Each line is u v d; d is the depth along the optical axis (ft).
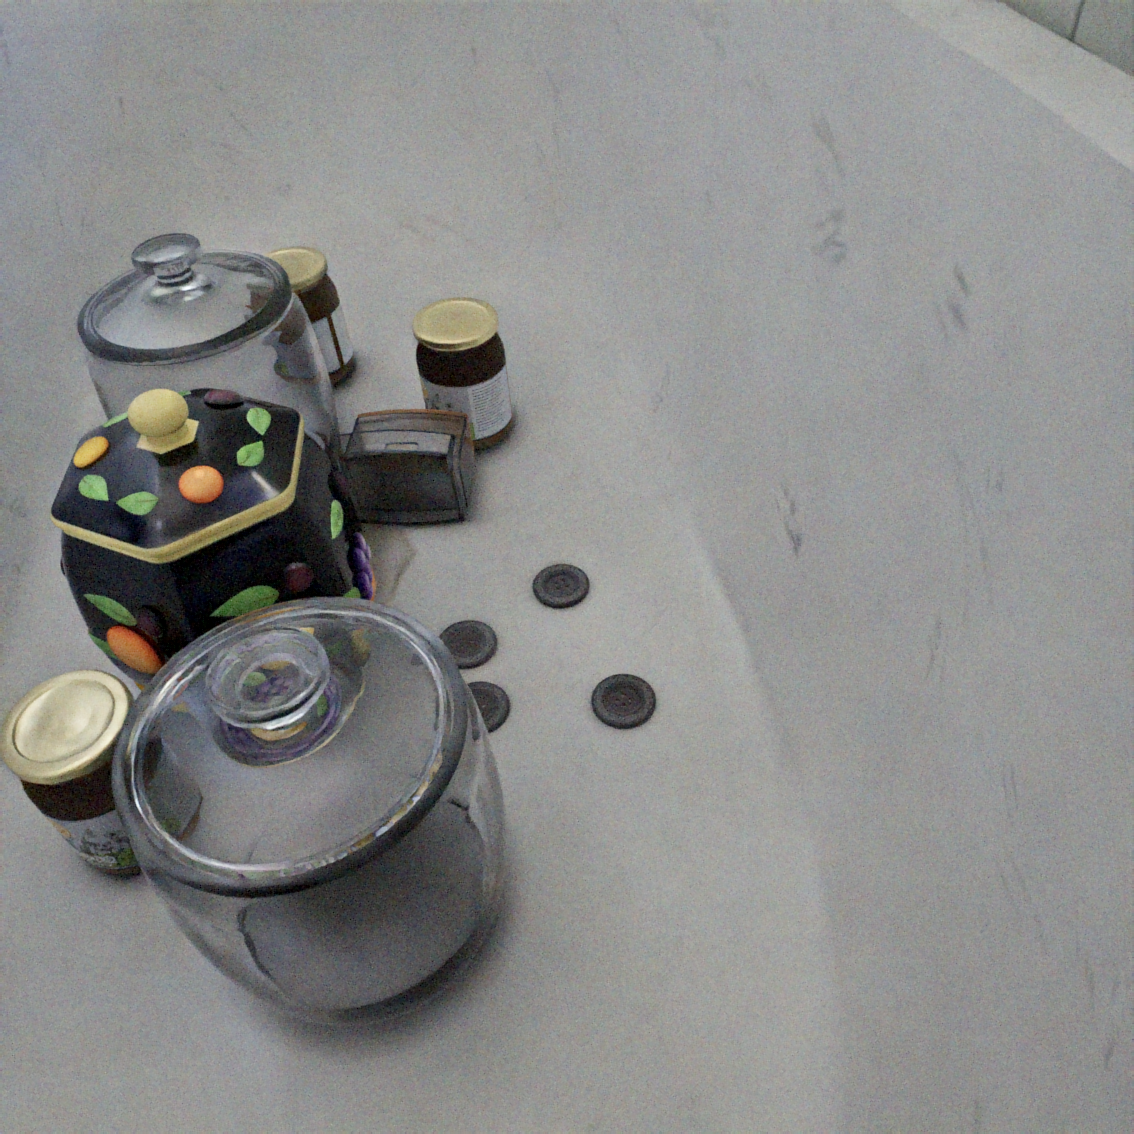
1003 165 1.213
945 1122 1.274
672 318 2.655
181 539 1.643
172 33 3.346
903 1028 1.451
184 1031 1.657
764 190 2.008
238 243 3.658
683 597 2.309
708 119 2.261
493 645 2.240
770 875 1.789
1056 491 1.164
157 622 1.712
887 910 1.578
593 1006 1.656
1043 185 1.135
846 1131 1.441
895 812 1.599
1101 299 1.049
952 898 1.404
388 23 3.491
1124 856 1.015
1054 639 1.182
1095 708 1.092
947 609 1.455
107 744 1.632
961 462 1.393
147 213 3.452
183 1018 1.674
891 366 1.579
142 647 1.785
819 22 1.657
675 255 2.598
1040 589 1.212
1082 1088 1.014
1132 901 0.989
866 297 1.639
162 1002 1.695
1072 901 1.109
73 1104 1.562
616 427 2.807
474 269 3.538
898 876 1.562
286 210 3.714
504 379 2.677
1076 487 1.122
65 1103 1.562
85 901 1.839
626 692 2.120
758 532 2.173
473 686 2.156
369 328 3.309
